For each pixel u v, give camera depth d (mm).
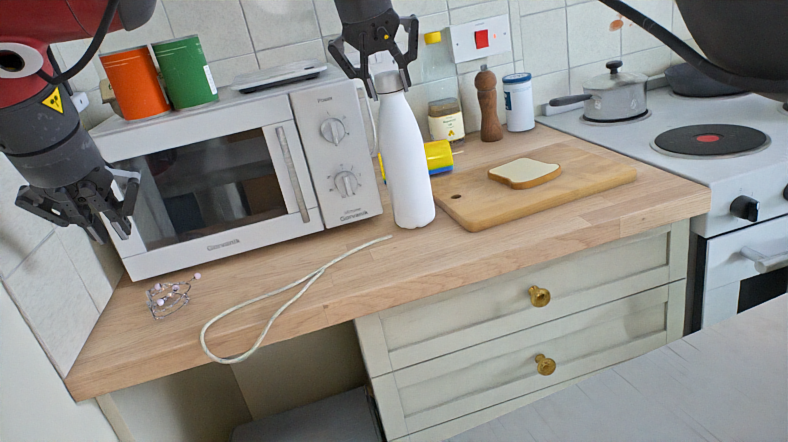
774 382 401
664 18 1322
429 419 871
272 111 789
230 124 781
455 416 883
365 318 763
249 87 854
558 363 905
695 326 939
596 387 430
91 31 415
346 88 803
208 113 768
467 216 810
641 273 864
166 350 662
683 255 870
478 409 890
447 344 819
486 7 1203
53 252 698
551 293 842
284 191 841
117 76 774
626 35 1314
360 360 1503
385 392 825
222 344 678
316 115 807
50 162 490
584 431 393
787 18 201
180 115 790
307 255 837
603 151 1011
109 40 1045
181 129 767
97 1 389
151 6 427
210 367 1214
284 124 801
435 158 1034
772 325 457
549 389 913
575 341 895
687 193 782
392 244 814
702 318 897
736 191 811
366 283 718
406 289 714
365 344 781
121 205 595
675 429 380
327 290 721
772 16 204
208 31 1082
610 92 1120
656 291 886
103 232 625
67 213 567
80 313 723
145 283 857
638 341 922
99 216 876
